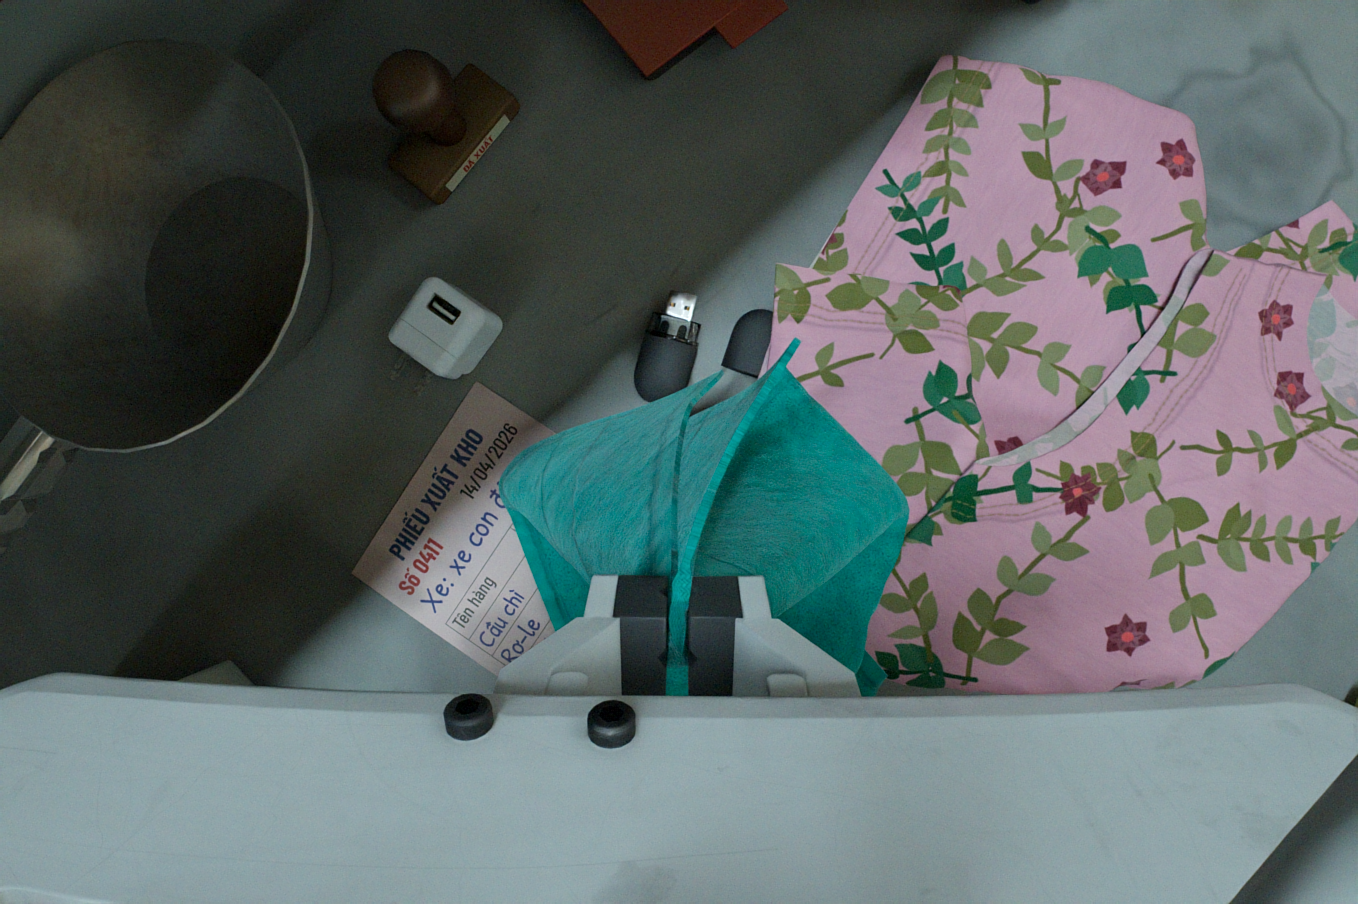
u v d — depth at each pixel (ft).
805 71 1.098
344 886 0.245
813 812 0.280
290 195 1.139
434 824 0.271
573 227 1.122
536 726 0.319
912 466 1.003
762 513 0.835
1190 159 1.012
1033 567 1.006
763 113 1.103
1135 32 1.064
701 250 1.109
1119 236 1.035
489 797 0.284
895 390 1.020
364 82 1.145
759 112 1.103
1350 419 1.014
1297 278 1.009
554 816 0.277
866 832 0.271
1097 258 1.042
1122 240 1.037
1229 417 1.012
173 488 1.167
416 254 1.138
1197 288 0.994
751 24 1.055
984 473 0.956
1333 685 1.044
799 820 0.277
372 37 1.144
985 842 0.266
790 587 0.707
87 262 1.077
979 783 0.292
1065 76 1.049
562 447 0.965
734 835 0.270
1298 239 1.038
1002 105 1.042
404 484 1.140
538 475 0.936
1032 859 0.258
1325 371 1.035
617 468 0.774
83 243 1.068
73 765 0.284
